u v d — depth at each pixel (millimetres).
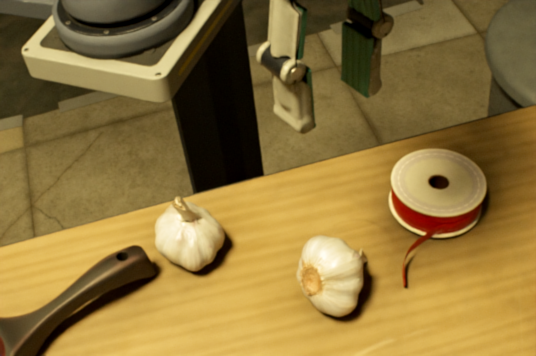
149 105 2103
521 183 648
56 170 1981
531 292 577
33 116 2131
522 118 697
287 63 394
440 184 633
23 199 1928
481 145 681
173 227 602
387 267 608
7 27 2433
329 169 682
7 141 2076
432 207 602
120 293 620
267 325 586
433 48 2135
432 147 686
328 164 686
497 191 645
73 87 2191
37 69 695
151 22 651
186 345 582
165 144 1998
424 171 631
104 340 593
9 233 1859
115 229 664
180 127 951
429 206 603
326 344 570
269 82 2111
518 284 583
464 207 599
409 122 1955
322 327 580
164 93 656
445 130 697
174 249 599
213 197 675
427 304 582
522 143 677
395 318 577
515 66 1235
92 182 1939
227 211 663
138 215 671
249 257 629
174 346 583
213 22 704
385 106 2002
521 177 652
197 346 581
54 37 695
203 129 931
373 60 431
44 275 640
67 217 1872
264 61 405
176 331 591
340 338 572
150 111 2087
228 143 945
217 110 897
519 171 657
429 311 578
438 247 615
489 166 664
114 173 1951
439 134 695
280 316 590
